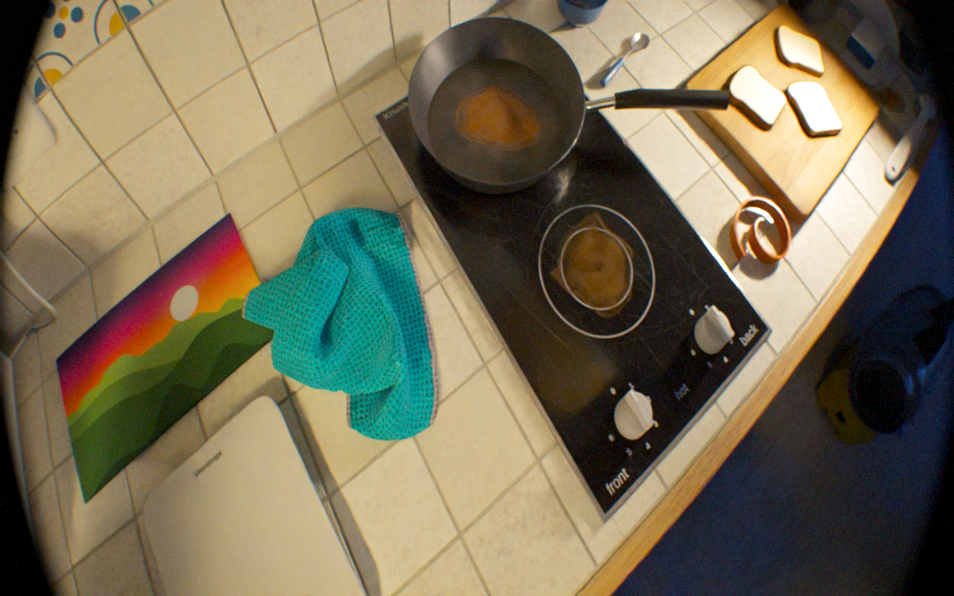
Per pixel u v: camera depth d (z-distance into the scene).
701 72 0.630
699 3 0.724
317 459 0.443
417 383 0.470
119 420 0.446
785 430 1.358
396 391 0.433
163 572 0.381
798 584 1.186
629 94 0.547
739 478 1.304
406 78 0.641
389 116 0.604
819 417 1.372
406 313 0.500
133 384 0.461
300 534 0.400
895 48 0.725
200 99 0.493
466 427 0.458
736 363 0.481
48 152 0.399
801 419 1.371
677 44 0.681
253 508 0.407
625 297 0.508
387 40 0.613
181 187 0.545
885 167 0.594
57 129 0.394
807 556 1.214
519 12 0.698
